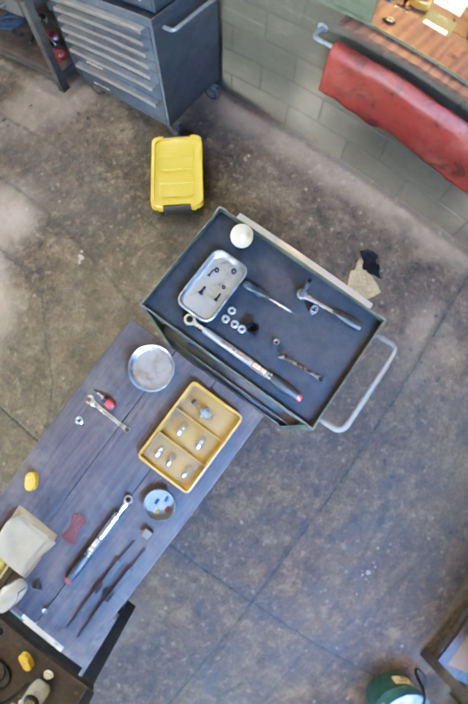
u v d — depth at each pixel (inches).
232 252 61.95
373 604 84.48
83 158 101.58
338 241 97.96
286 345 59.72
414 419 91.23
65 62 100.07
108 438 57.20
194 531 87.24
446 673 70.51
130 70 83.79
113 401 57.27
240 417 56.39
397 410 91.56
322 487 88.84
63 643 52.24
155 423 57.57
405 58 61.10
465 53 61.79
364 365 93.18
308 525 87.50
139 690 80.88
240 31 82.39
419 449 90.14
